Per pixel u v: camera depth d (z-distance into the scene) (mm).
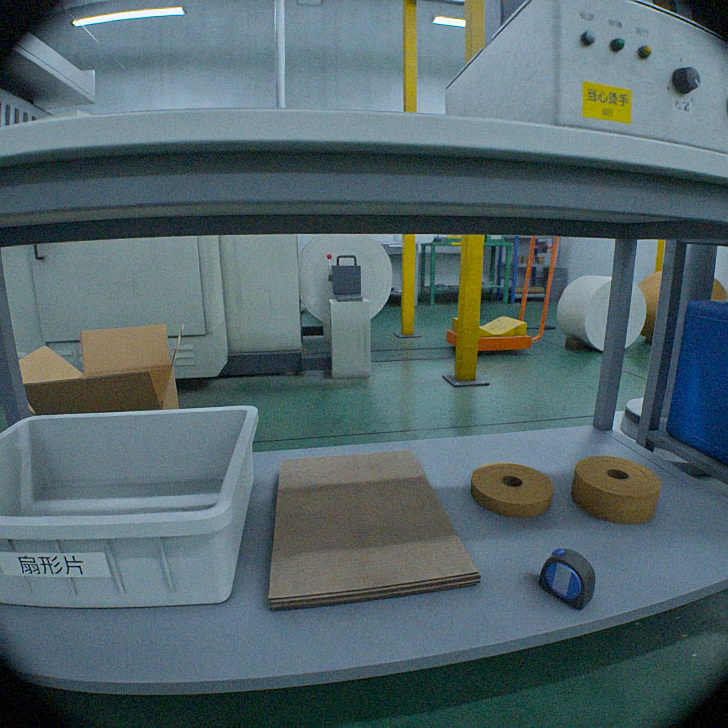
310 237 5696
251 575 612
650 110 384
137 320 1909
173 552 517
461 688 635
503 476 835
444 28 5257
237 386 2223
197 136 287
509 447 1026
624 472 778
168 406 1275
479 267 2103
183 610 539
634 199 383
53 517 478
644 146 342
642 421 1167
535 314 4785
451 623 525
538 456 977
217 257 2174
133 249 1828
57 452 812
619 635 712
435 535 668
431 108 5513
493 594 572
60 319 1845
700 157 353
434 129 313
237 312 2329
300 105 5248
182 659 463
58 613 509
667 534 674
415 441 1063
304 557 621
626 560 621
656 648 671
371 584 567
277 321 2377
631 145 340
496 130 320
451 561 608
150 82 4867
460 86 591
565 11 348
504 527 722
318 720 584
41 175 297
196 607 545
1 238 769
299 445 1532
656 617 741
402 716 591
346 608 553
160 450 847
